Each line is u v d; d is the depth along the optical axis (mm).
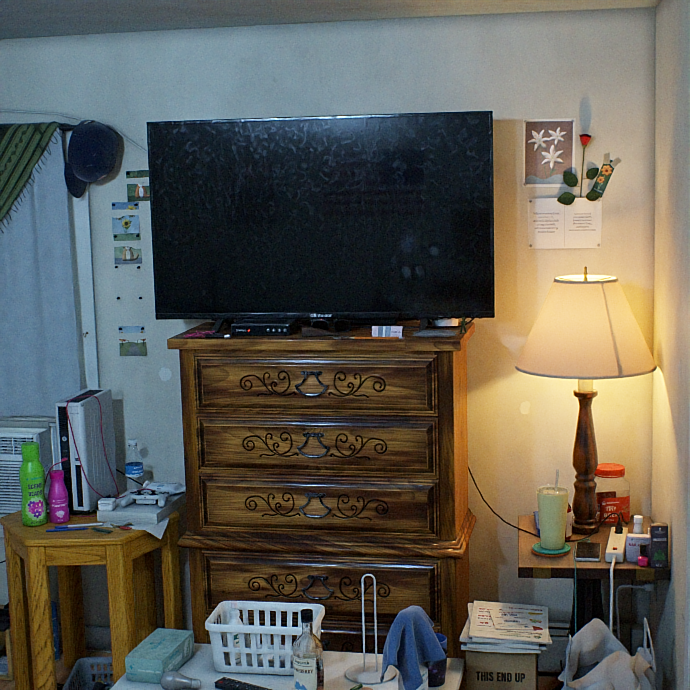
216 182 4107
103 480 4392
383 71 4221
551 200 4166
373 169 4018
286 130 4045
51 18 3833
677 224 3517
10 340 4566
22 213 4484
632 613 4328
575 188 4150
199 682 3504
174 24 4156
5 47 4483
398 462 3929
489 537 4392
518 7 3920
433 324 4132
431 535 3952
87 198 4489
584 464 4011
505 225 4216
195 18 3963
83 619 4590
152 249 4175
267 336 4008
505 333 4271
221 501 4071
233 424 4025
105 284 4542
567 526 3976
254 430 4011
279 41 4278
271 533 4076
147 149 4432
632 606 4325
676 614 3573
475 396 4326
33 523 4164
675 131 3540
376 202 4033
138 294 4522
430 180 3994
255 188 4090
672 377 3656
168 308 4199
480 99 4169
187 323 4500
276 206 4087
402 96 4221
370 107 4248
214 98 4355
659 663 4003
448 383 3880
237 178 4094
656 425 4085
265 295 4138
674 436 3615
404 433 3911
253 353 3995
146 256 4494
